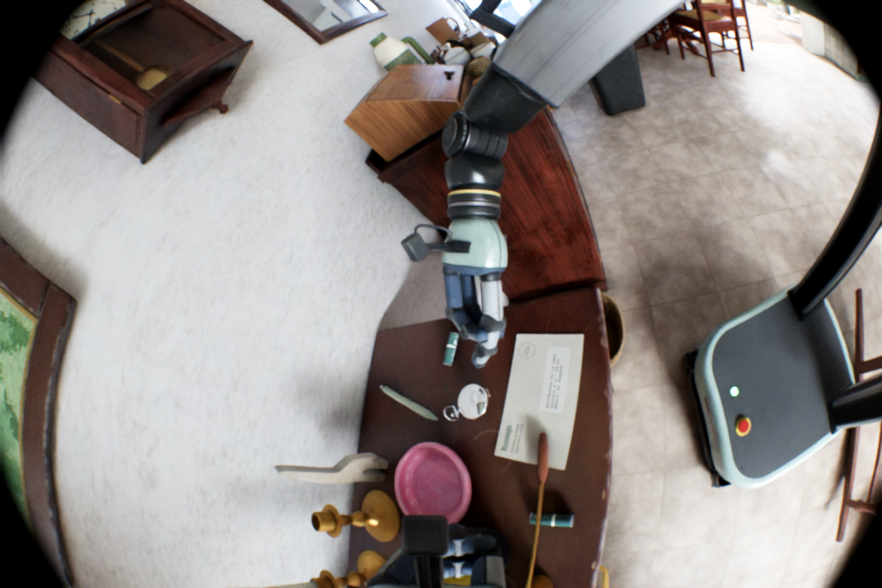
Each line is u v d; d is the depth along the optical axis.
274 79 0.396
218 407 0.280
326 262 0.491
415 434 0.388
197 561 0.152
